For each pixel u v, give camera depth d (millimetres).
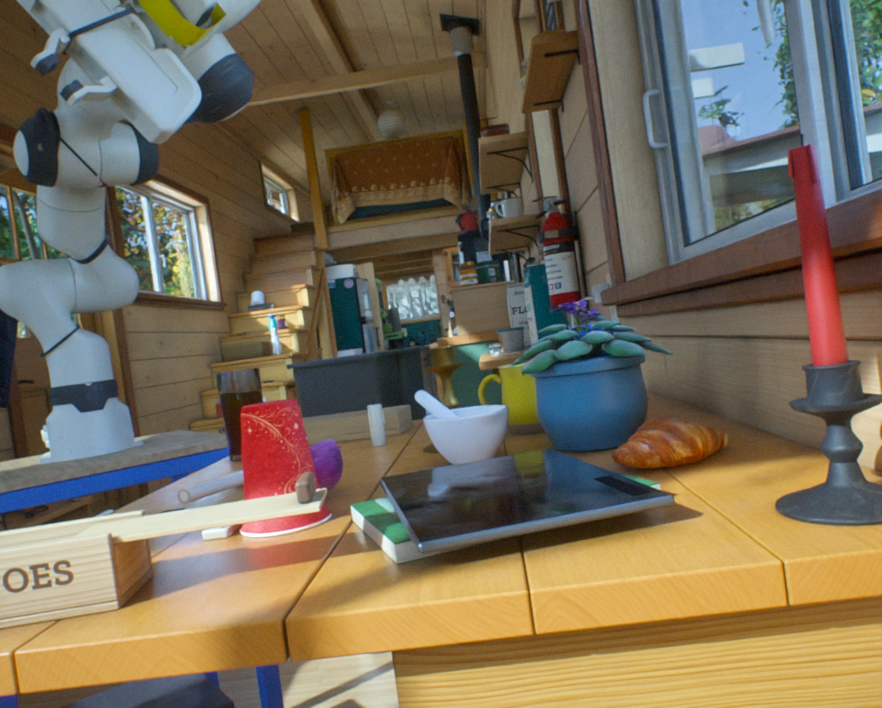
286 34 5320
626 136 1405
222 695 1441
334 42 5485
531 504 506
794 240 558
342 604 421
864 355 556
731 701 427
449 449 806
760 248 627
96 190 1288
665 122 1345
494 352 2551
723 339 887
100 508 3842
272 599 447
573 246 1944
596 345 897
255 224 6940
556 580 412
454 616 405
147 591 501
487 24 4692
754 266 646
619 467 694
